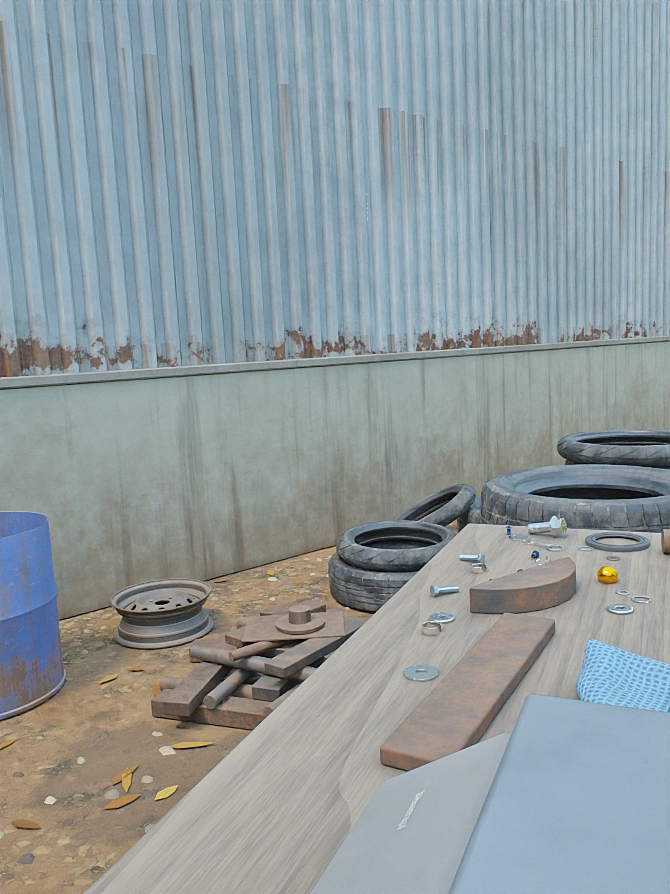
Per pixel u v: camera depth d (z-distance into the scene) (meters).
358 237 3.827
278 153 3.491
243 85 3.316
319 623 2.256
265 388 3.481
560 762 0.356
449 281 4.276
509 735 0.421
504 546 1.110
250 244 3.410
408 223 4.025
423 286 4.137
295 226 3.549
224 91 3.259
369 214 3.880
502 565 1.019
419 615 0.848
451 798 0.381
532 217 4.720
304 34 3.505
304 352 3.675
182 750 1.937
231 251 3.343
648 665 0.603
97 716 2.143
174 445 3.201
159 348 3.179
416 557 2.829
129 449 3.071
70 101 2.849
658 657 0.709
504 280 4.630
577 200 5.053
